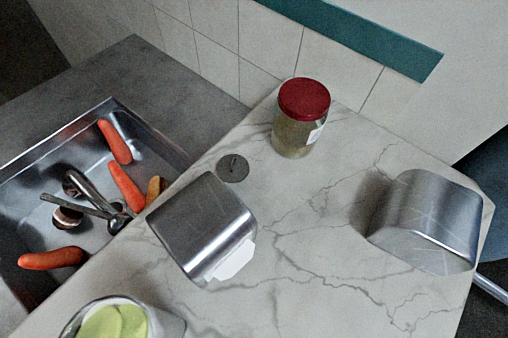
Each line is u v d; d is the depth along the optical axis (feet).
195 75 2.584
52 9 4.105
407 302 1.113
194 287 1.101
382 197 1.314
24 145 2.084
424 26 1.134
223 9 1.799
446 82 1.226
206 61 2.348
